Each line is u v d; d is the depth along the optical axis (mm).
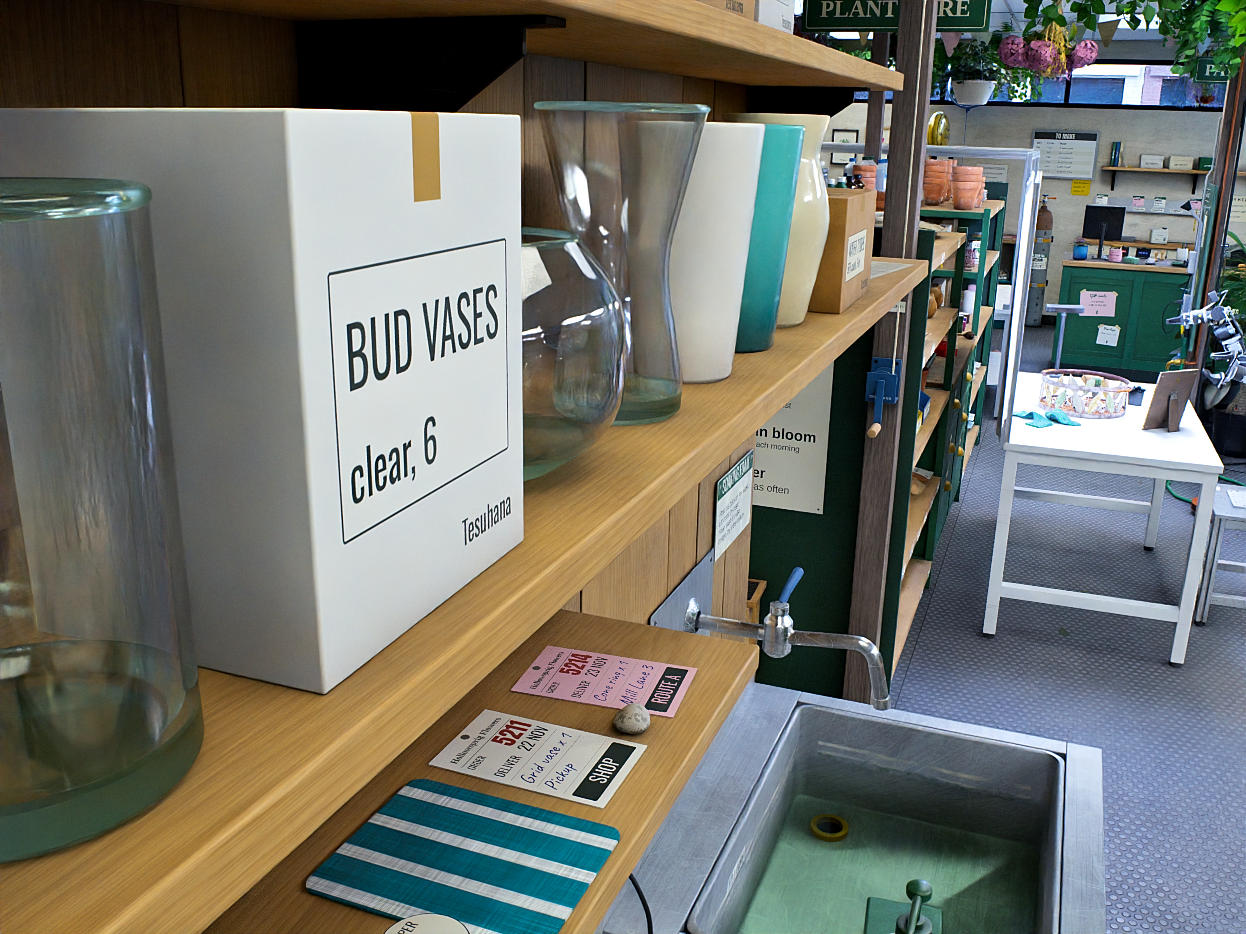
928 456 4570
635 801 836
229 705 368
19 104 502
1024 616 4433
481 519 473
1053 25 5182
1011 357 4272
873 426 3119
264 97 659
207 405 358
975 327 5524
